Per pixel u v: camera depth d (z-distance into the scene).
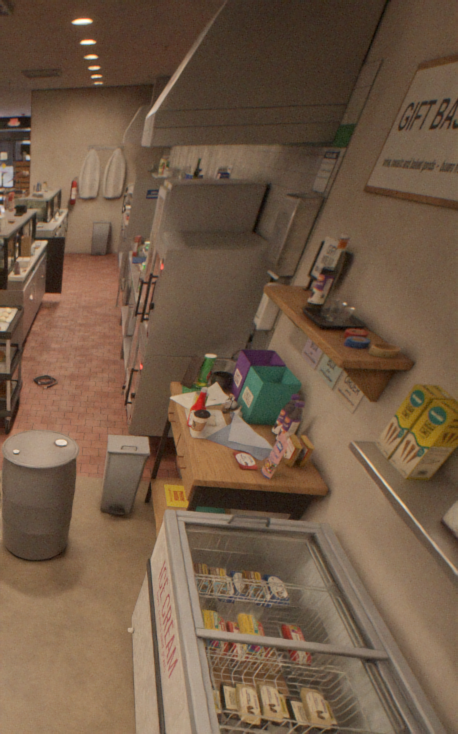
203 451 2.138
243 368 2.454
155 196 6.359
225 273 2.772
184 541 1.763
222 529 1.883
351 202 2.017
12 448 2.544
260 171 3.261
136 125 8.179
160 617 1.780
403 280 1.613
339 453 1.877
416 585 1.388
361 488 1.707
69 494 2.618
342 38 2.007
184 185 3.085
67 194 10.283
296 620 1.859
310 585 1.786
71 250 11.034
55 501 2.574
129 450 2.918
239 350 2.934
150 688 1.807
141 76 7.719
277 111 2.197
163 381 3.303
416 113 1.634
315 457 2.061
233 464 2.047
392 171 1.732
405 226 1.638
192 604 1.523
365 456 1.418
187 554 1.707
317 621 1.709
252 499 2.012
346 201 2.060
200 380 2.651
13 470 2.496
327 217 2.217
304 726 1.409
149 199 6.394
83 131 9.496
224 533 1.857
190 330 3.032
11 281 5.278
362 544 1.663
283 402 2.225
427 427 1.256
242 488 1.958
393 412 1.583
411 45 1.728
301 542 1.838
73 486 2.624
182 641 1.427
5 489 2.646
